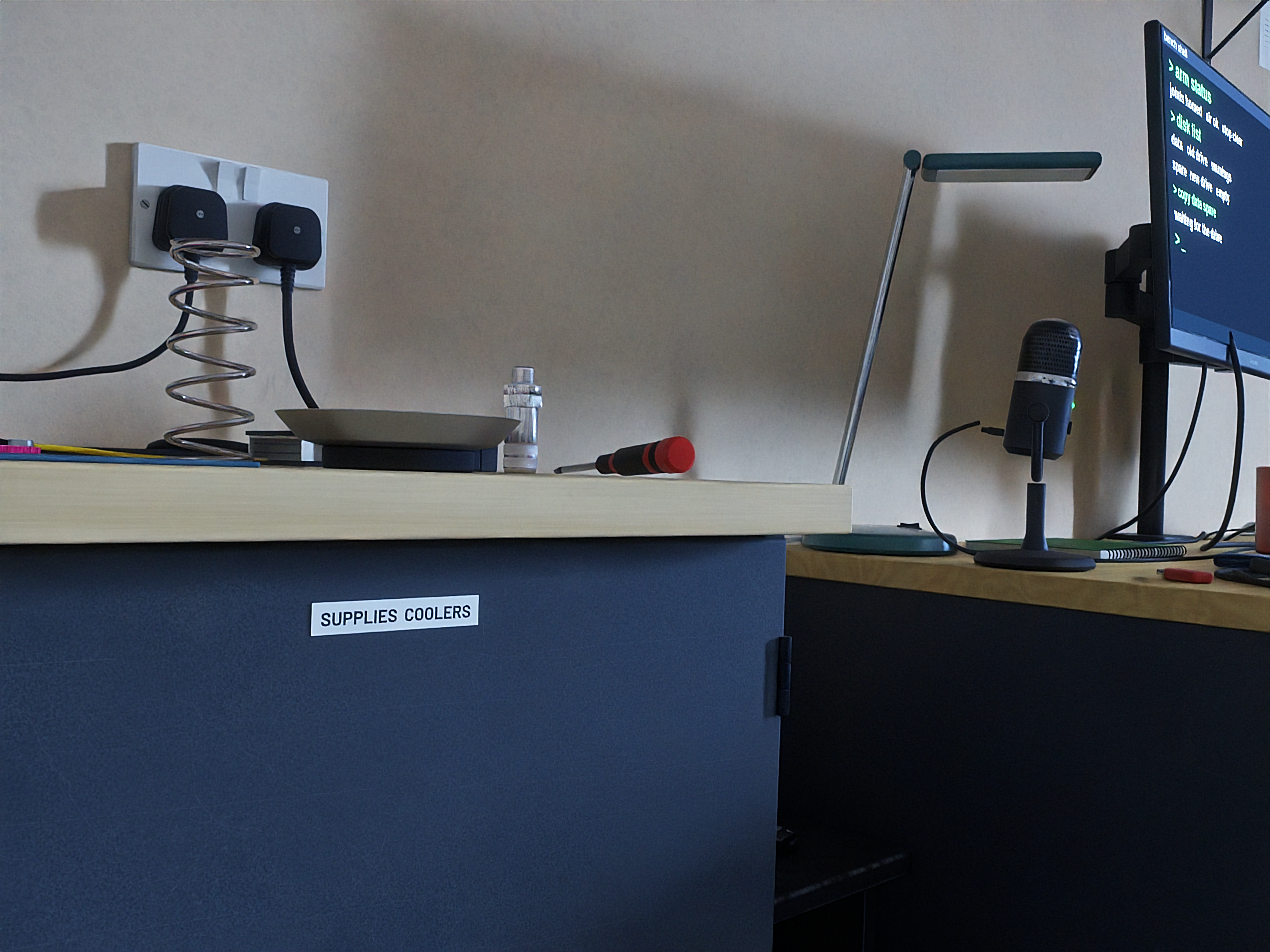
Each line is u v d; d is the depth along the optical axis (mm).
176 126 856
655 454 546
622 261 1127
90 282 821
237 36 883
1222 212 1265
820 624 1160
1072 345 1024
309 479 397
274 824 426
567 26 1078
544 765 503
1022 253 1565
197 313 583
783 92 1264
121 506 358
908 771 1076
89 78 817
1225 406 1965
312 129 923
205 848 411
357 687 446
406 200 977
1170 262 1140
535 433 611
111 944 391
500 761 489
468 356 1019
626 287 1131
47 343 805
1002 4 1521
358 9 946
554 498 462
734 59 1216
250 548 419
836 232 1324
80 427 819
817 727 1160
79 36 813
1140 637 914
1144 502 1691
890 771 1092
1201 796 876
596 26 1100
